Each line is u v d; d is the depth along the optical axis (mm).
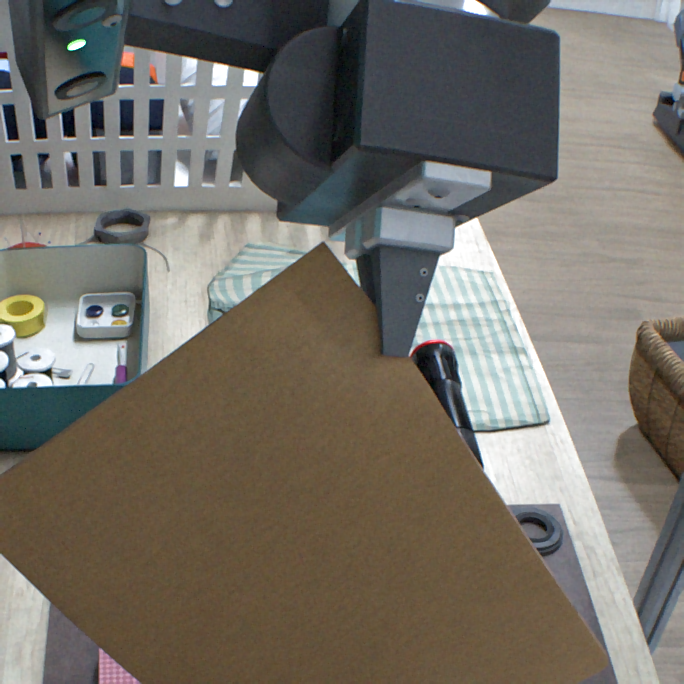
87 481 341
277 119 280
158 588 366
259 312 312
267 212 1049
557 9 4419
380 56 256
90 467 338
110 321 901
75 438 333
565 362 2419
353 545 355
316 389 319
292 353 316
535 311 2564
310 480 337
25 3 250
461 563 363
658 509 2082
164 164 1005
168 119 963
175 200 1041
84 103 353
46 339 889
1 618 682
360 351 317
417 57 257
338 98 277
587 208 2970
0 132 969
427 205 294
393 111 258
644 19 4443
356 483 338
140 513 347
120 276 908
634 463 2178
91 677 648
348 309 315
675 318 2110
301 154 283
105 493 343
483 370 863
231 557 357
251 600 370
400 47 256
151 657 388
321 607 373
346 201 321
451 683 407
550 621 386
